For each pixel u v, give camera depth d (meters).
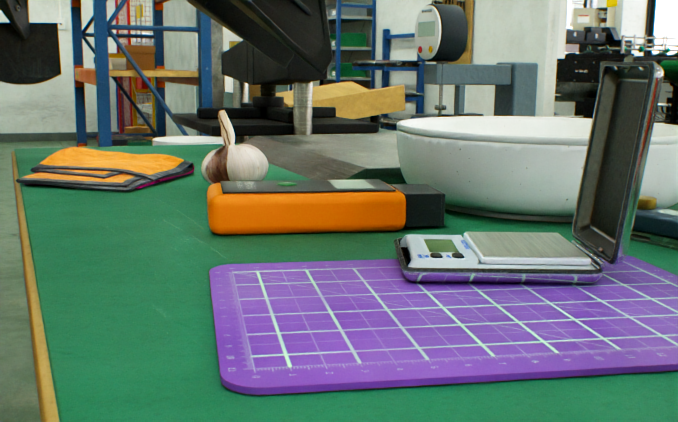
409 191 0.567
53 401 0.278
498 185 0.581
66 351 0.317
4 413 2.223
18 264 3.850
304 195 0.537
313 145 0.972
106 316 0.362
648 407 0.272
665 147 0.575
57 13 9.584
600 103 0.464
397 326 0.343
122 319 0.358
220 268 0.436
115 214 0.604
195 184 0.758
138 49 2.989
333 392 0.281
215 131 1.370
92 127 9.950
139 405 0.268
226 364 0.297
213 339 0.334
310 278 0.418
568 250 0.427
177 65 5.962
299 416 0.262
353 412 0.265
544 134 0.788
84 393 0.278
